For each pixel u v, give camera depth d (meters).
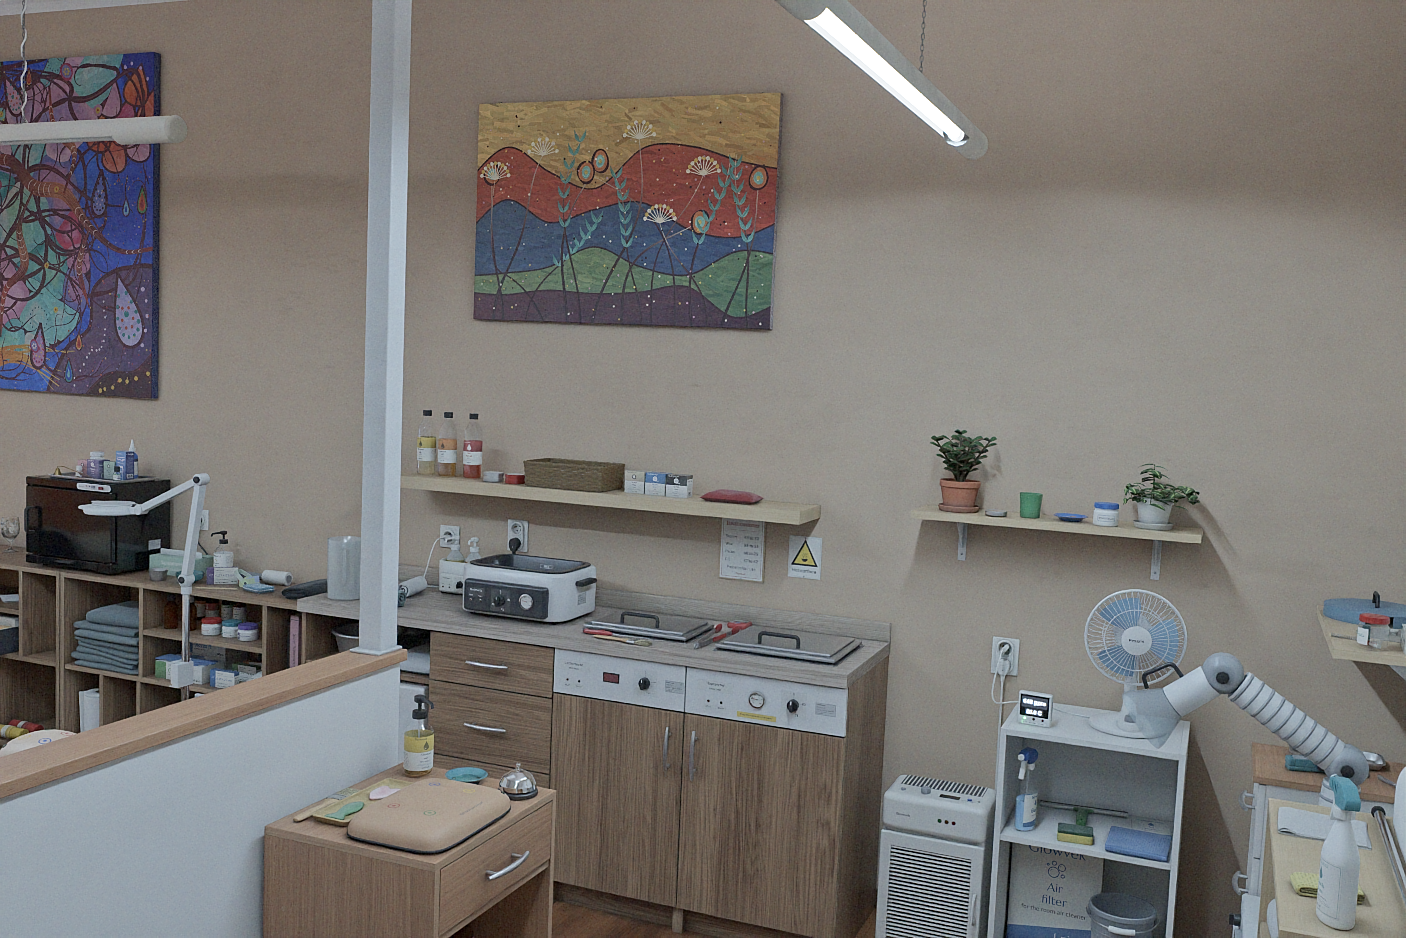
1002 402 3.883
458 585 4.453
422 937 2.341
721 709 3.764
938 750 4.024
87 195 5.167
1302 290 3.555
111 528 4.863
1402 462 3.488
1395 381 3.482
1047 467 3.845
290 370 4.885
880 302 4.006
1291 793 3.014
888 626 4.040
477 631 4.054
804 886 3.699
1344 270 3.513
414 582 4.452
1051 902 3.755
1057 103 3.770
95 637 4.893
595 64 4.325
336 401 4.813
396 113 2.733
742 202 4.123
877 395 4.028
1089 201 3.753
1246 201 3.595
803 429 4.127
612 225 4.301
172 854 2.275
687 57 4.199
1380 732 3.549
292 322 4.868
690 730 3.806
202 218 5.001
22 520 5.469
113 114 5.090
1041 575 3.871
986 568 3.932
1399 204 3.453
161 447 5.151
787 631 4.008
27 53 5.295
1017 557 3.894
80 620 5.020
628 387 4.352
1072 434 3.811
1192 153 3.640
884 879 3.736
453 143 4.553
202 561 4.962
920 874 3.697
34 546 5.016
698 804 3.811
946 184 3.907
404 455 4.713
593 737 3.931
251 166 4.896
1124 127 3.704
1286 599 3.618
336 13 4.707
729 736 3.760
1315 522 3.578
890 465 4.026
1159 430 3.719
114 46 5.116
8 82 5.293
